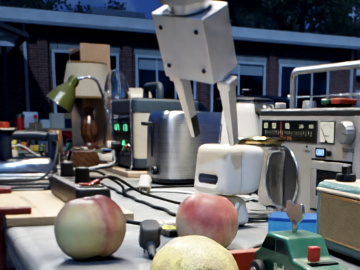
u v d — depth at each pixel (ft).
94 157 7.806
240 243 3.086
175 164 5.772
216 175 3.411
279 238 2.030
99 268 2.504
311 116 3.709
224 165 3.373
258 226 3.608
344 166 2.777
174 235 3.212
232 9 117.696
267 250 2.106
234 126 3.214
